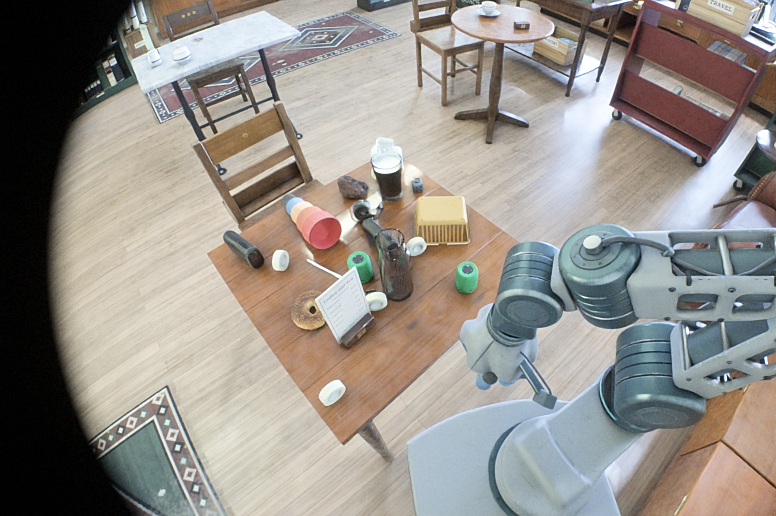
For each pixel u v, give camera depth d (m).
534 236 2.105
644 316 0.326
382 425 1.445
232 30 2.092
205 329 1.644
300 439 1.389
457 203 1.066
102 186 2.215
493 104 2.648
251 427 1.399
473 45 2.679
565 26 4.208
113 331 1.591
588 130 2.809
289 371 0.821
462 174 2.408
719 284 0.273
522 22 2.124
